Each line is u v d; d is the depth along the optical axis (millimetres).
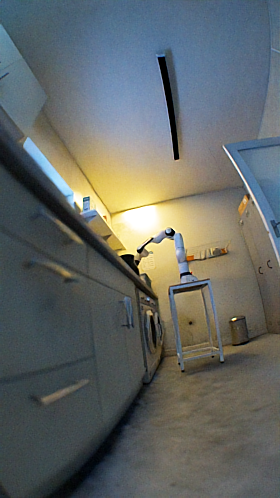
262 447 228
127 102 1576
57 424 280
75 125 1756
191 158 2396
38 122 1422
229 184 2957
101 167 2425
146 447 431
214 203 3029
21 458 140
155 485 204
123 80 1329
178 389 1050
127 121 1804
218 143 2128
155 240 2239
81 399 409
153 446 433
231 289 2468
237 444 306
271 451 184
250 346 1686
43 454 189
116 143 2082
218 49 924
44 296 412
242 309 2316
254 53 838
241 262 2561
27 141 1306
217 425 483
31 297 366
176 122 1843
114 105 1595
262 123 1695
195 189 3058
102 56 1058
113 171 2525
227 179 2832
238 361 1313
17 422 193
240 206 2605
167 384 1202
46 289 426
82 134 1888
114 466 316
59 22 627
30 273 382
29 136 1280
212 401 733
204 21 646
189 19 657
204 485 159
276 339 1523
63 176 1853
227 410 582
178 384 1155
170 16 654
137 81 1350
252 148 1461
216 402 706
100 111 1643
